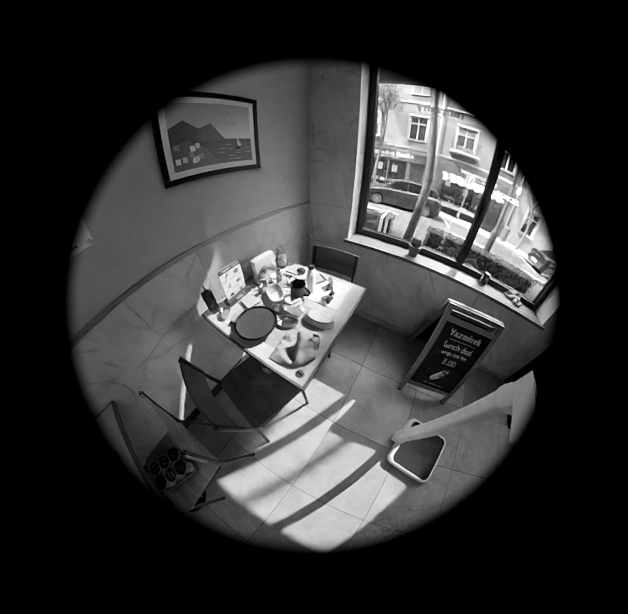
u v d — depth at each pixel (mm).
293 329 804
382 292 1531
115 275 400
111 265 374
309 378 634
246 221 909
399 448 870
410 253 1204
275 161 853
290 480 791
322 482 784
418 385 1154
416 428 756
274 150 798
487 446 727
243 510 594
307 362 684
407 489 676
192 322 837
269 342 749
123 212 346
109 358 426
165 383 746
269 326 773
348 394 1264
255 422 734
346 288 1025
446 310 883
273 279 1023
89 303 321
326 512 623
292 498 696
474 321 869
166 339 707
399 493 666
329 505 661
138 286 502
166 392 760
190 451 394
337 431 1053
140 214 409
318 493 726
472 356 876
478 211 791
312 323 810
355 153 905
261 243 1098
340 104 687
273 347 731
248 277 1121
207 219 692
